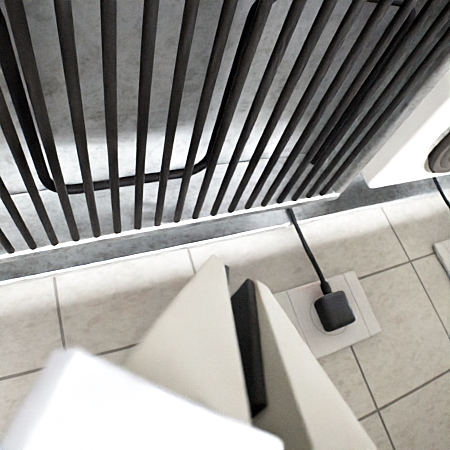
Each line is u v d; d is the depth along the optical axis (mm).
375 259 474
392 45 223
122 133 256
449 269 488
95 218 243
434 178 561
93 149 260
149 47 140
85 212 276
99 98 220
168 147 203
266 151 342
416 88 236
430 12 169
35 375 312
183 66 155
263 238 448
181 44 145
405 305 449
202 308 51
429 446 364
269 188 301
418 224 527
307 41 167
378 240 491
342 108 224
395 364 405
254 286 75
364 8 222
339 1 211
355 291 432
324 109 218
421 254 499
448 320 454
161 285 387
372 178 424
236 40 216
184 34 141
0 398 295
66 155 255
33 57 127
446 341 437
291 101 287
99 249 377
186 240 408
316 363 57
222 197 278
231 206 300
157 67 215
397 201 525
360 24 233
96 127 241
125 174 300
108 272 379
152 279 388
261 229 440
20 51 122
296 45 234
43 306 345
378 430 362
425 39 190
